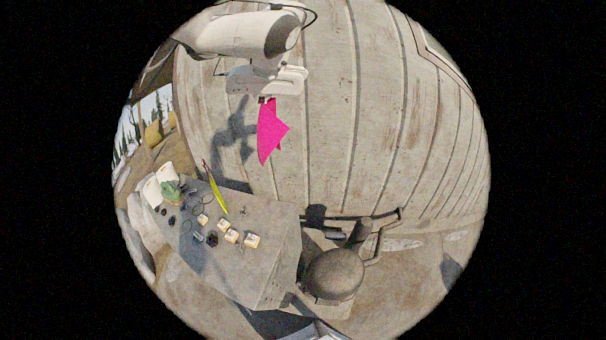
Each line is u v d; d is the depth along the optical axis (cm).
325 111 60.6
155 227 74.7
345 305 50.1
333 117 61.2
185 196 42.1
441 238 73.0
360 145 65.3
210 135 88.0
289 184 93.8
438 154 49.9
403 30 18.2
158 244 73.0
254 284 21.6
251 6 23.9
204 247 27.2
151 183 33.2
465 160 38.8
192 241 27.8
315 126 66.4
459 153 40.3
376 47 33.8
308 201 99.8
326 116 61.9
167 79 202.8
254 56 13.7
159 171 40.2
